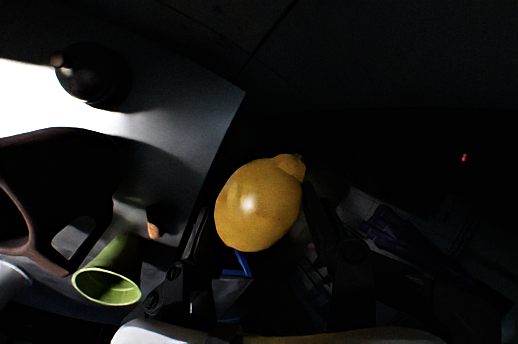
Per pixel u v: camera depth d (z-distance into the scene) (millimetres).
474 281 391
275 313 1741
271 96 286
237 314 1869
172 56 184
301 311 1457
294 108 291
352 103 167
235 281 443
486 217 481
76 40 119
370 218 1219
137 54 164
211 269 70
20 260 161
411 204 998
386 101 125
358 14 64
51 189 72
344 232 52
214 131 247
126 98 179
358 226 1395
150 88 188
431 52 54
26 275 166
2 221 54
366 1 53
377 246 1127
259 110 429
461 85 55
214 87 223
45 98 124
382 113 1280
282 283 1923
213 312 55
